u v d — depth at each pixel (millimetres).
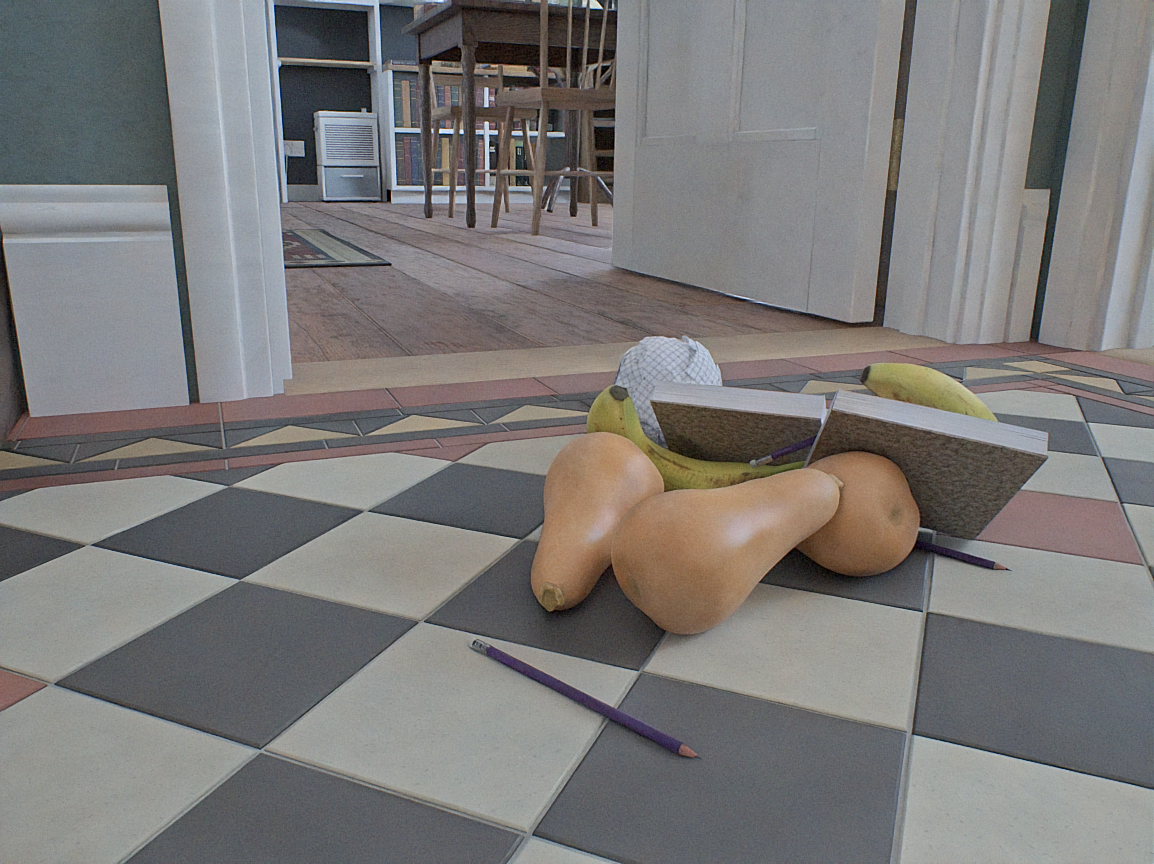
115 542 523
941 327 1164
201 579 477
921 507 526
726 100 1491
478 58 3756
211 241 797
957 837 299
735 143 1479
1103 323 1105
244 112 787
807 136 1309
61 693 374
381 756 336
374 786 322
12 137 738
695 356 660
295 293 1546
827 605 457
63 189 753
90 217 755
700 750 342
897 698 377
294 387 877
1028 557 517
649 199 1775
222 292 812
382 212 4266
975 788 322
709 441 578
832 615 447
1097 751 344
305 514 568
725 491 425
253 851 289
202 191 785
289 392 865
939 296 1163
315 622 434
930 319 1181
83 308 770
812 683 387
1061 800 317
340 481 628
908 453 483
